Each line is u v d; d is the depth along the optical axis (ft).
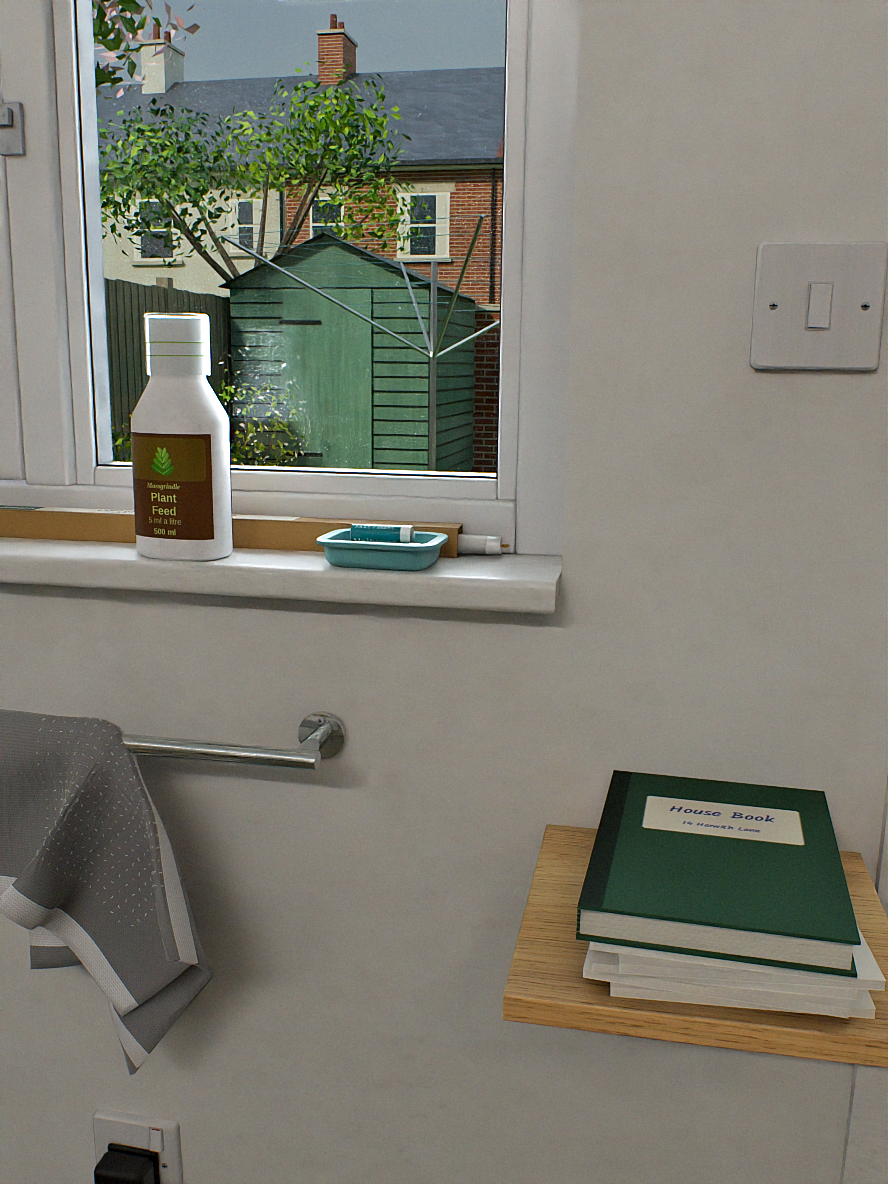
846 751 2.544
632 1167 2.893
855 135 2.268
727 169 2.334
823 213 2.313
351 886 2.887
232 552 2.828
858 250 2.286
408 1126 3.010
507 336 2.784
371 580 2.574
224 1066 3.095
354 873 2.877
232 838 2.930
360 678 2.756
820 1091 2.736
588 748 2.672
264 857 2.922
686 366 2.437
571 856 2.546
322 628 2.749
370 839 2.846
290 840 2.895
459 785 2.762
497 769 2.732
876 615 2.465
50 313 2.984
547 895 2.356
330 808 2.851
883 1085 2.642
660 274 2.407
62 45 2.860
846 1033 1.867
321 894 2.910
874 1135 2.676
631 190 2.383
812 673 2.522
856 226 2.305
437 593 2.548
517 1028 2.875
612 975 1.985
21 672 2.958
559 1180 2.948
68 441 3.067
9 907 2.566
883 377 2.357
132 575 2.700
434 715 2.736
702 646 2.562
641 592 2.564
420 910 2.860
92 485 3.109
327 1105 3.050
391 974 2.918
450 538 2.779
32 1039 3.218
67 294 3.005
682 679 2.588
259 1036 3.048
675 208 2.372
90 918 2.796
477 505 2.853
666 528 2.521
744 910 1.956
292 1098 3.070
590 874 2.092
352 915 2.905
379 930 2.897
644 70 2.326
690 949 1.940
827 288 2.295
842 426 2.396
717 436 2.455
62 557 2.741
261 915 2.963
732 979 1.923
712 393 2.438
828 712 2.533
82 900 2.786
